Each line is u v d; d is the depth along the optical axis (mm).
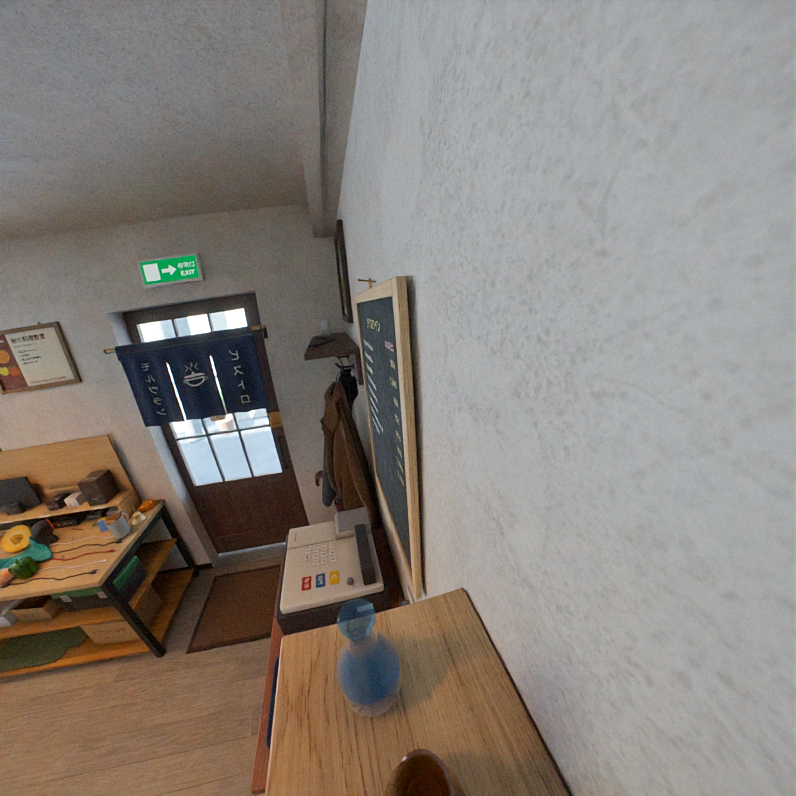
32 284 1141
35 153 607
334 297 1544
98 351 1314
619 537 97
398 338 326
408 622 245
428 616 249
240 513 1966
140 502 1581
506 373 162
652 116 64
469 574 260
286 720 176
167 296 1328
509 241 137
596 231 89
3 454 1287
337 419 1044
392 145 287
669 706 78
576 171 91
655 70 60
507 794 133
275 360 1572
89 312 1249
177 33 404
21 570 1027
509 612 188
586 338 103
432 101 182
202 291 1366
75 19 344
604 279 90
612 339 91
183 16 378
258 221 1330
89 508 1365
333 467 1149
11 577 1033
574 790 128
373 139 360
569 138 90
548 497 137
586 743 118
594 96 77
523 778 138
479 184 151
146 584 1342
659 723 81
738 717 59
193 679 1208
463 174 165
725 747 62
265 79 543
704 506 68
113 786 833
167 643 1374
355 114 449
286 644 231
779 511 52
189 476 1777
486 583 223
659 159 65
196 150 758
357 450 1102
